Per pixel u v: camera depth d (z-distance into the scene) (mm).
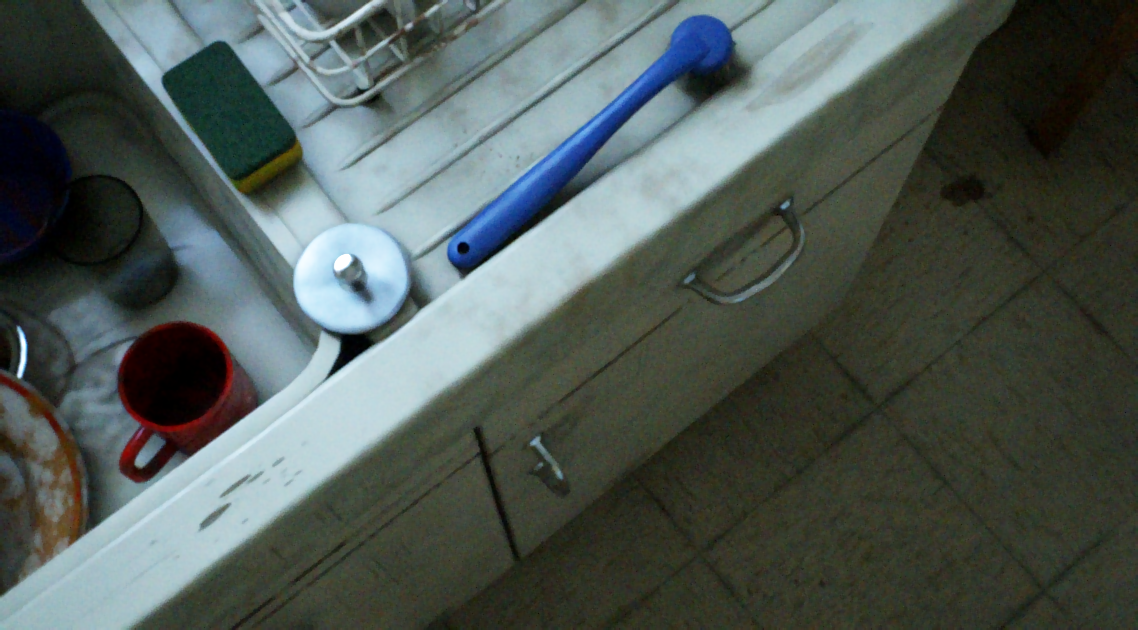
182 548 851
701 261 1098
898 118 1161
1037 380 1833
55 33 1089
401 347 892
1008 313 1864
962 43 1053
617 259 911
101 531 856
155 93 955
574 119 960
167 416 1070
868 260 1891
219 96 918
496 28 984
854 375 1838
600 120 920
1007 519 1774
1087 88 1785
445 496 1146
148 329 1100
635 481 1796
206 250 1121
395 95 967
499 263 910
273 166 917
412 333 895
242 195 929
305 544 934
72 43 1100
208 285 1111
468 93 967
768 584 1751
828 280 1550
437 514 1178
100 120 1160
